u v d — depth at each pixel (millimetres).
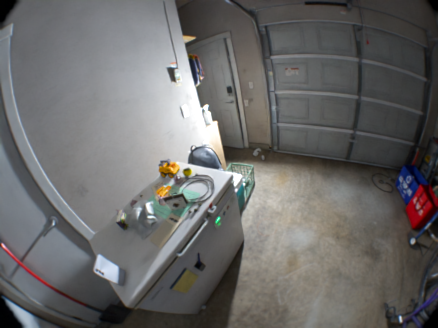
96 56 517
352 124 1591
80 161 586
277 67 1765
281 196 1696
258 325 601
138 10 595
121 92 746
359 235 936
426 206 414
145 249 518
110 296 634
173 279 511
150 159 1042
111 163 772
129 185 903
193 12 1696
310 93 1699
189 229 594
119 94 738
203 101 2766
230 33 1737
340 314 433
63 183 491
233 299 838
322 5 866
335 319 418
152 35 791
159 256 487
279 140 2432
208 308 787
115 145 784
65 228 472
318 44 1268
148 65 859
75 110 512
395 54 621
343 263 800
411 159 1066
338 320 396
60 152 469
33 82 225
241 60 1962
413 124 861
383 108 1156
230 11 1494
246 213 1605
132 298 317
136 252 503
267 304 744
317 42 1258
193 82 1297
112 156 774
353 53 1056
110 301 616
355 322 292
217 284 949
